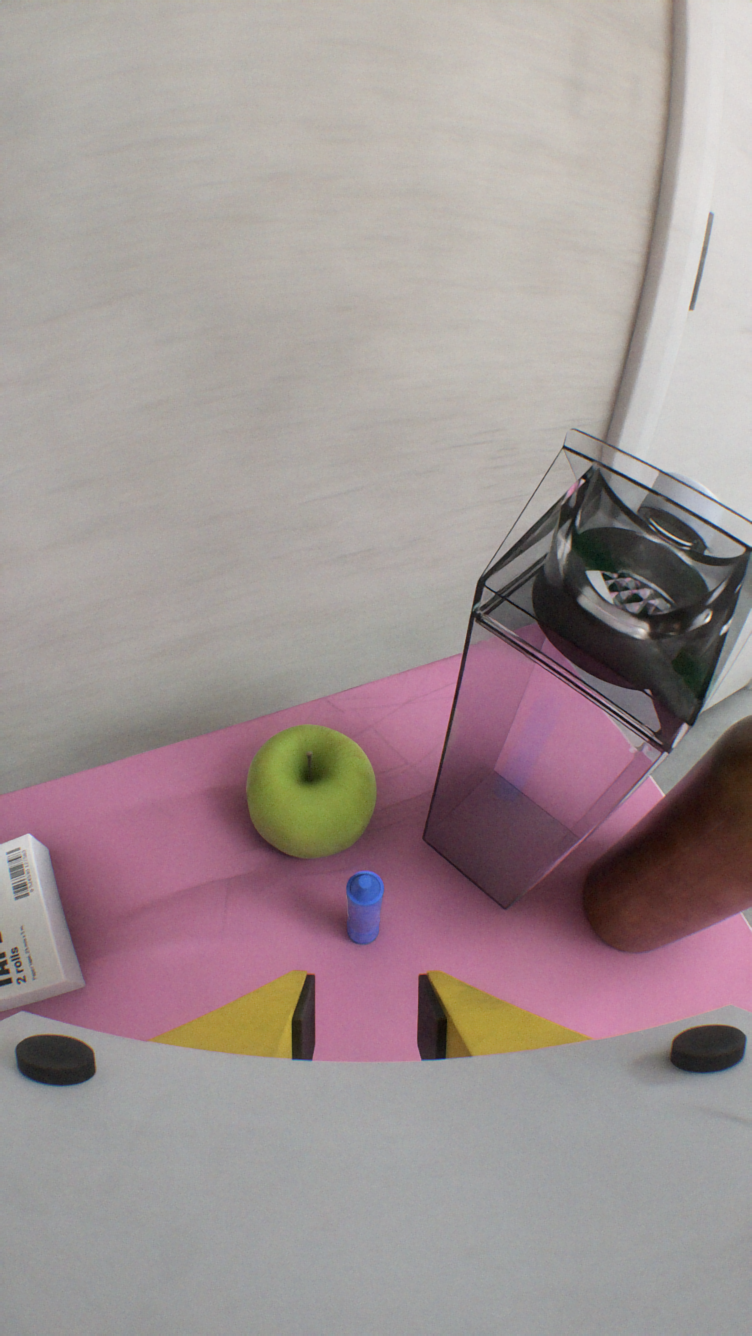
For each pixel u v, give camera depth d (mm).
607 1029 232
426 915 286
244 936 276
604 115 178
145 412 250
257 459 300
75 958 254
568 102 171
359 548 384
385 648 483
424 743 365
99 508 279
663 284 275
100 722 406
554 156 201
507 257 250
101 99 118
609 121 182
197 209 181
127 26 90
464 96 164
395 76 149
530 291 272
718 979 242
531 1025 72
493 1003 86
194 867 303
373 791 286
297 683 471
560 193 221
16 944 234
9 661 324
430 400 312
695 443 440
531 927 278
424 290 254
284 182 184
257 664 432
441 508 385
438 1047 81
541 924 279
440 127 177
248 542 342
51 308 188
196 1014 243
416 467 349
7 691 342
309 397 282
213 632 387
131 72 112
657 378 341
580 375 334
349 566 393
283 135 164
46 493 257
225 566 348
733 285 304
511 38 133
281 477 315
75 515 275
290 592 389
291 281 227
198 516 312
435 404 316
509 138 188
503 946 272
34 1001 232
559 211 231
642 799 331
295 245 212
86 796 331
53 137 123
